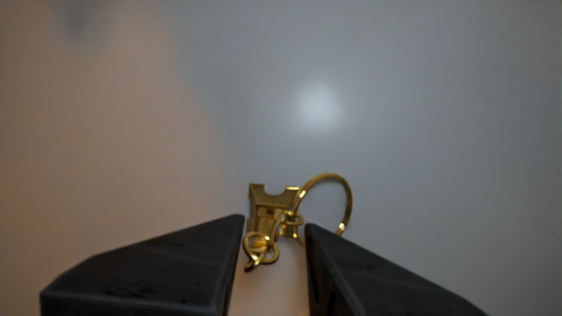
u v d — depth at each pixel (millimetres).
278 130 122
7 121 131
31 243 135
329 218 123
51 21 126
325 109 119
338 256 71
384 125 118
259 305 129
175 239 67
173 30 122
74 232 133
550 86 112
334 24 116
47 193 133
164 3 121
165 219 129
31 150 132
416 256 121
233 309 130
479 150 116
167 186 128
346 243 84
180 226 129
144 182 128
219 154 125
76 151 130
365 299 50
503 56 112
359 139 119
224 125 123
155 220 129
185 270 52
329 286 63
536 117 113
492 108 114
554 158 114
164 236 68
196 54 122
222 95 122
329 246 79
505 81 113
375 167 120
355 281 57
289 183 123
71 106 128
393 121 118
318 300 73
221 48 121
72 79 127
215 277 51
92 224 132
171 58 123
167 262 54
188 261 56
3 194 135
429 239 120
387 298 52
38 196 133
